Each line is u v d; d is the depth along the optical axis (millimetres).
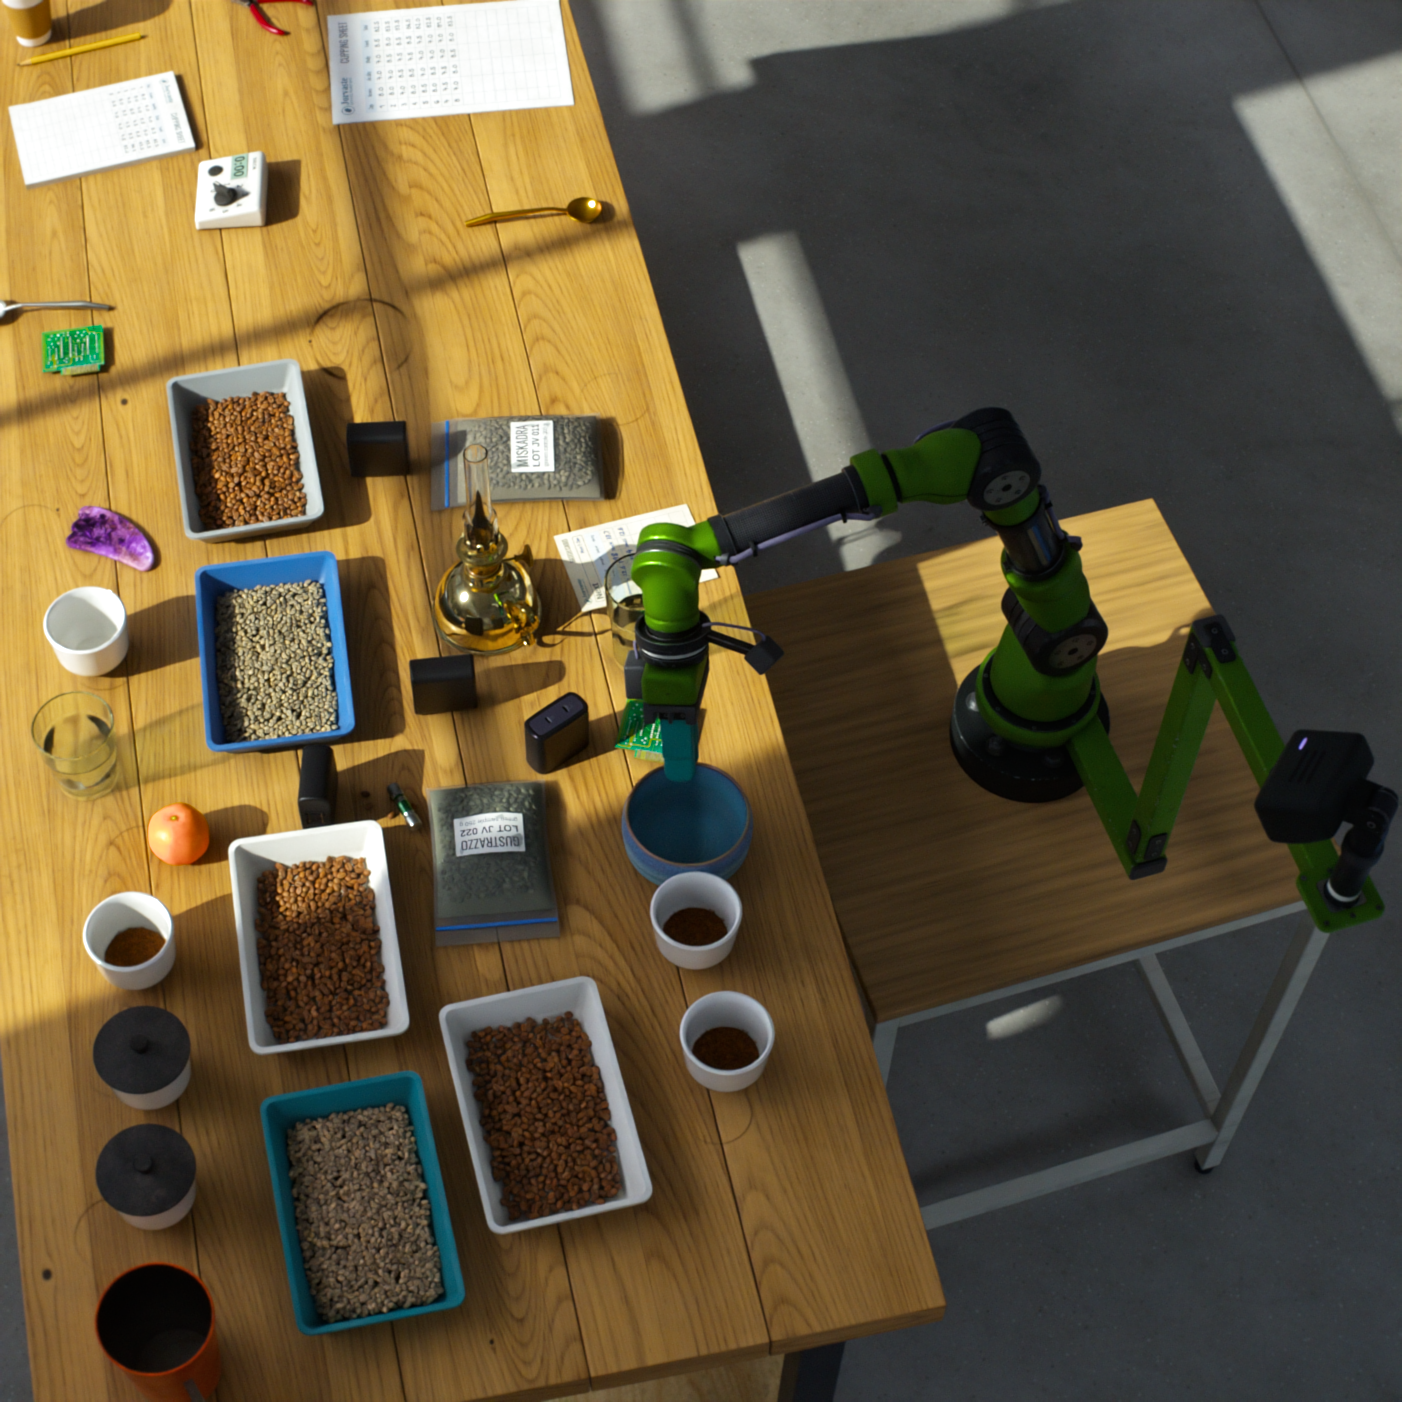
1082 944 2564
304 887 2374
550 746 2435
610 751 2488
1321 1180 3228
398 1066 2282
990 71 4466
